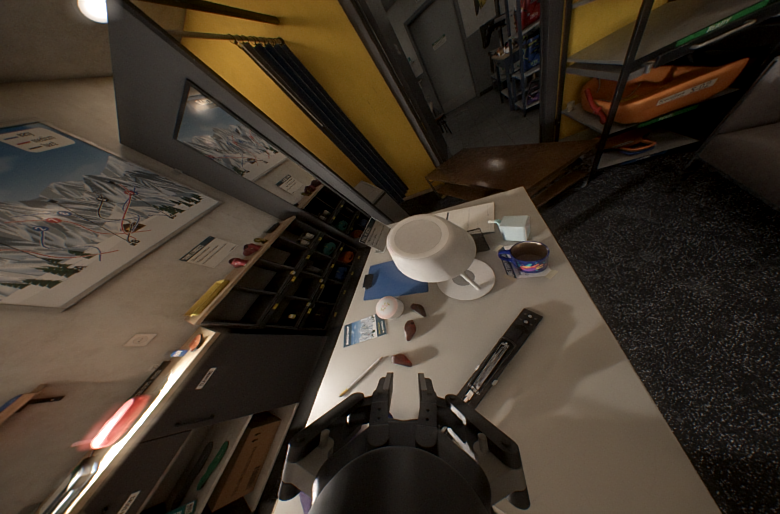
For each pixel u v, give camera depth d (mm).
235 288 1246
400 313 573
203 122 940
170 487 962
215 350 968
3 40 796
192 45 1323
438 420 128
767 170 585
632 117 932
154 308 1090
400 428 106
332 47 1257
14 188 853
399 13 3325
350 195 1383
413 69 4022
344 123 1570
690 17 755
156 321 1083
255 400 1043
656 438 244
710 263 747
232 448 938
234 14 920
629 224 989
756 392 536
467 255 323
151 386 945
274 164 1156
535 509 255
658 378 636
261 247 1387
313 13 1125
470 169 1508
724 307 661
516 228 482
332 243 1958
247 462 1016
